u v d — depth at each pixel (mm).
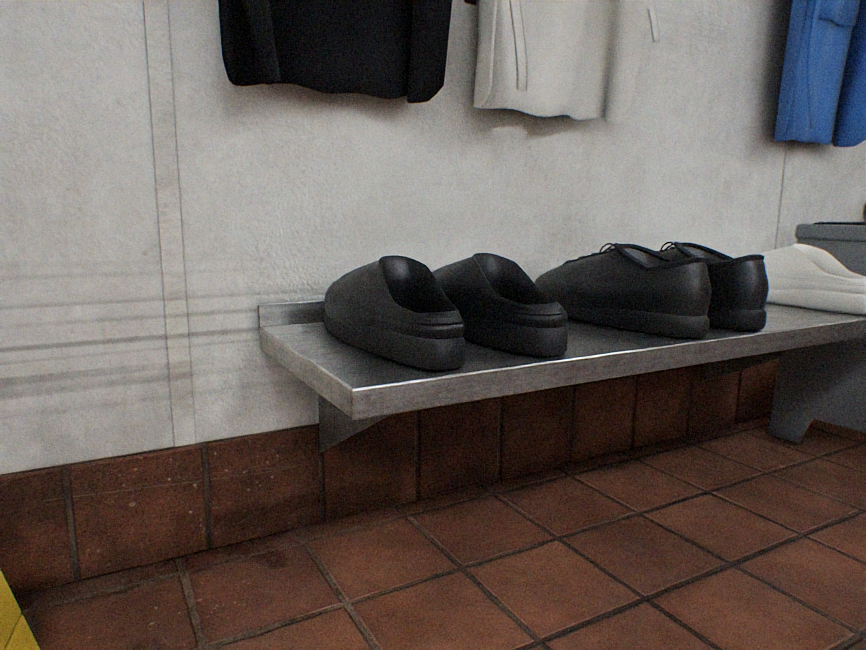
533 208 1015
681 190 1175
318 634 676
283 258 830
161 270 760
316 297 861
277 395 857
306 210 834
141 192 735
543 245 1038
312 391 881
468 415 1012
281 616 706
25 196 681
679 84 1128
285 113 800
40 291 702
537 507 972
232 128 772
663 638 675
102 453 761
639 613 717
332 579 777
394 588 760
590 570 802
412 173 901
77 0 675
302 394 874
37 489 727
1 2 644
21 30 656
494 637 674
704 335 774
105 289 734
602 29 984
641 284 797
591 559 828
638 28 945
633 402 1203
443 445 997
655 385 1220
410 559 824
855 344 1143
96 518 764
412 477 979
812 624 701
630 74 962
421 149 901
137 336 759
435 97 899
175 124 741
